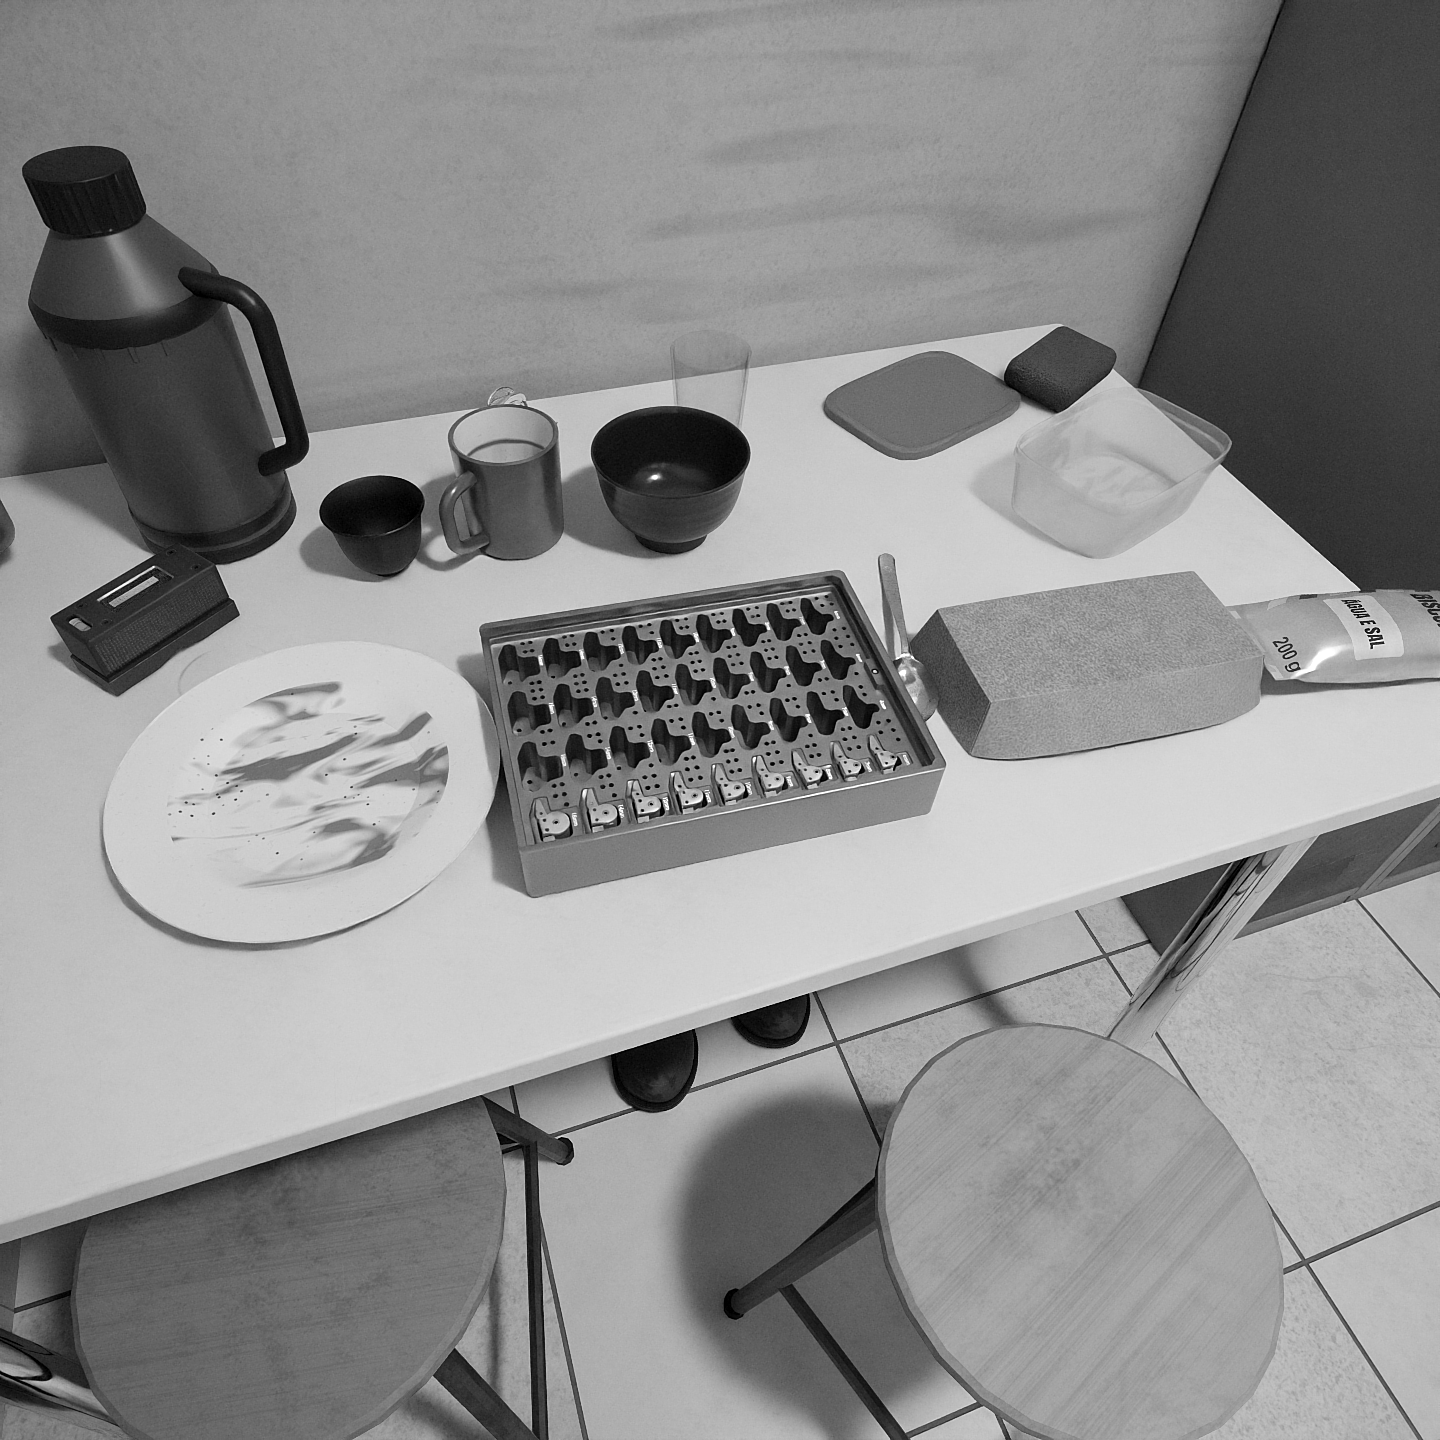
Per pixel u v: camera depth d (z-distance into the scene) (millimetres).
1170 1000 1028
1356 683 731
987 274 1027
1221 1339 708
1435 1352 1104
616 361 961
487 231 837
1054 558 812
